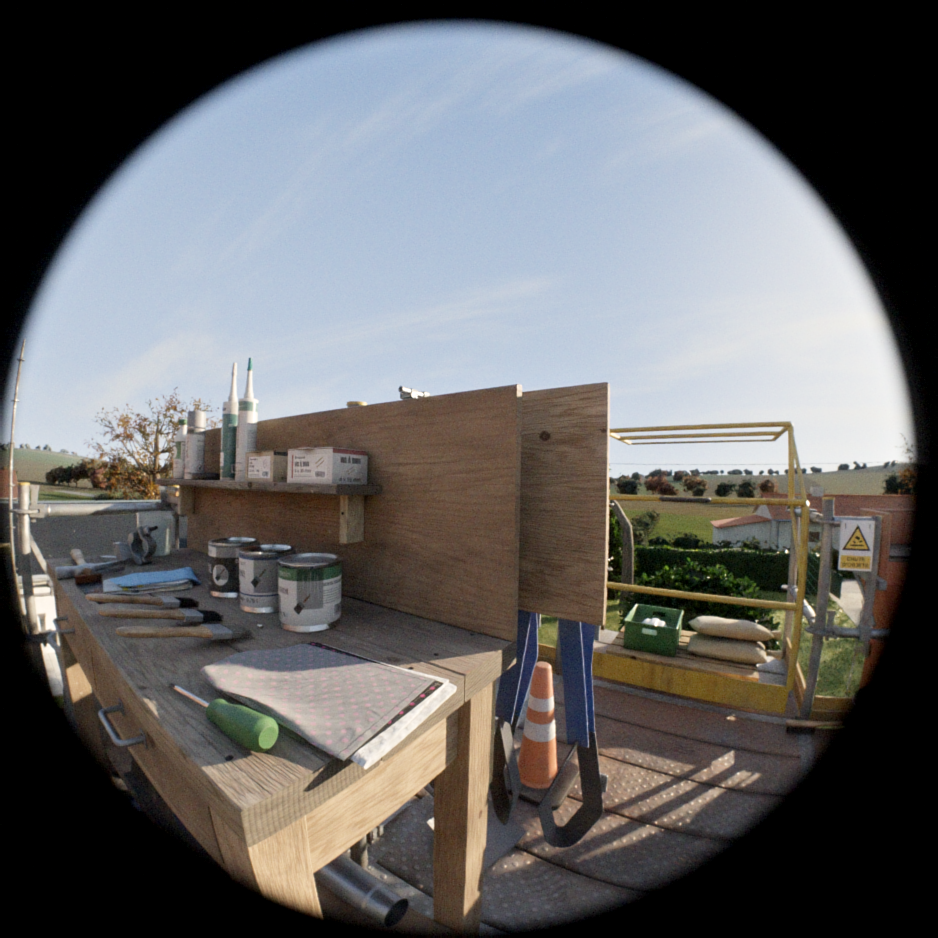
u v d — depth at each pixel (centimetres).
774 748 142.8
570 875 95.4
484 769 64.1
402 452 77.9
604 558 68.5
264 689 44.1
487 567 66.5
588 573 69.9
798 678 184.2
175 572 92.8
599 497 69.1
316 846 38.5
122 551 103.6
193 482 108.0
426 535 74.1
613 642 237.8
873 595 142.8
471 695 53.6
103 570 90.8
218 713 36.3
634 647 225.5
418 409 75.8
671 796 124.9
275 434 103.9
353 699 43.5
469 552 68.6
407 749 51.3
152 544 108.1
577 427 71.6
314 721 38.2
